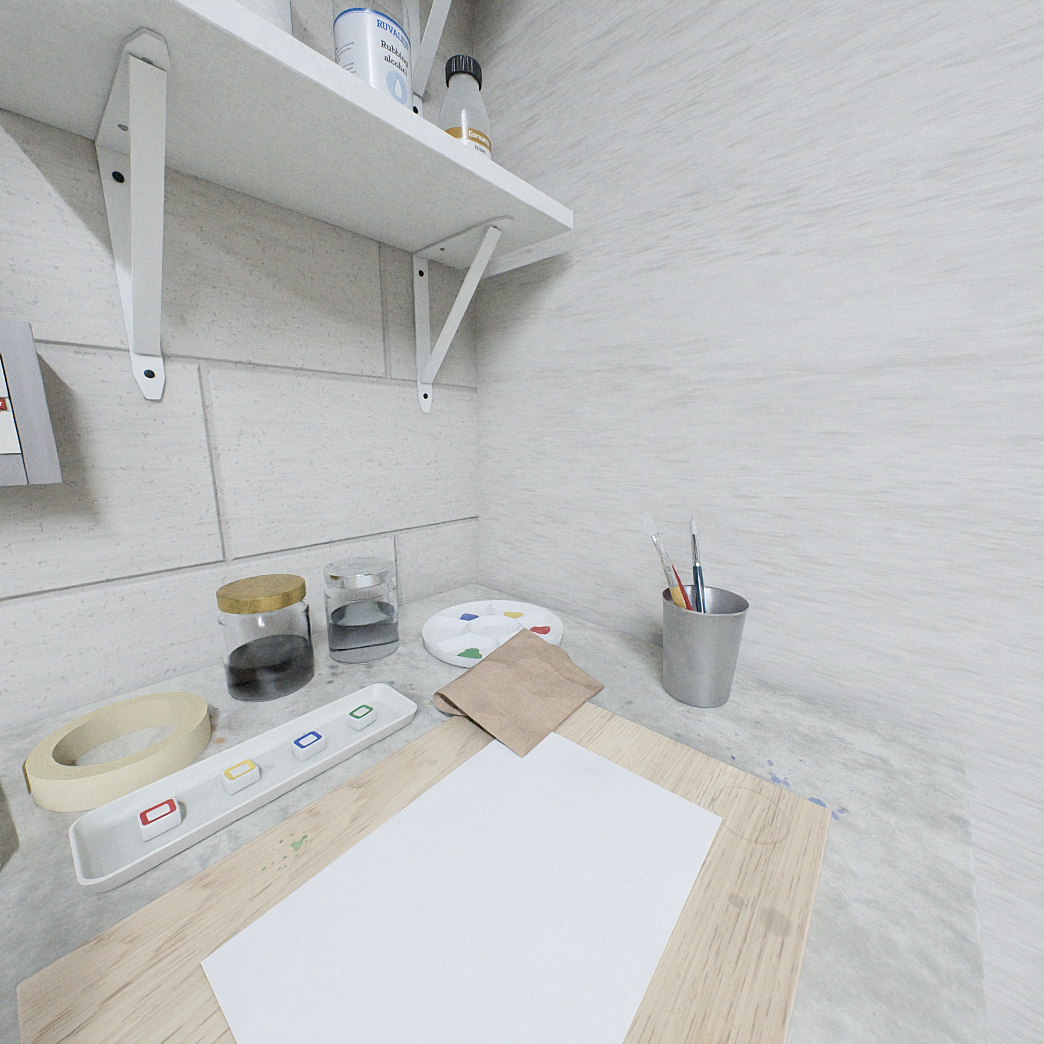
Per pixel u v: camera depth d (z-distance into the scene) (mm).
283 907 225
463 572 731
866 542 397
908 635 388
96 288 375
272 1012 184
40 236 348
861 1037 186
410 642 530
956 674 370
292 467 511
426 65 533
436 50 567
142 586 426
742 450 454
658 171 468
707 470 480
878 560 394
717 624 383
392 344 580
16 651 371
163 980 195
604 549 583
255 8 299
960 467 351
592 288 539
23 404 319
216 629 478
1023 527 333
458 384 668
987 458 340
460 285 645
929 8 326
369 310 551
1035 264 311
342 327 530
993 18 307
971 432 344
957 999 198
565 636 550
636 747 343
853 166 366
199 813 287
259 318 466
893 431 374
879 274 365
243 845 259
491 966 201
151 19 254
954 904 239
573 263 551
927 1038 185
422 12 547
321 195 441
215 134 352
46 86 304
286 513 513
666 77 450
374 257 546
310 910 223
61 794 288
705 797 296
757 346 431
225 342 447
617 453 550
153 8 247
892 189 353
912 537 376
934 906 238
